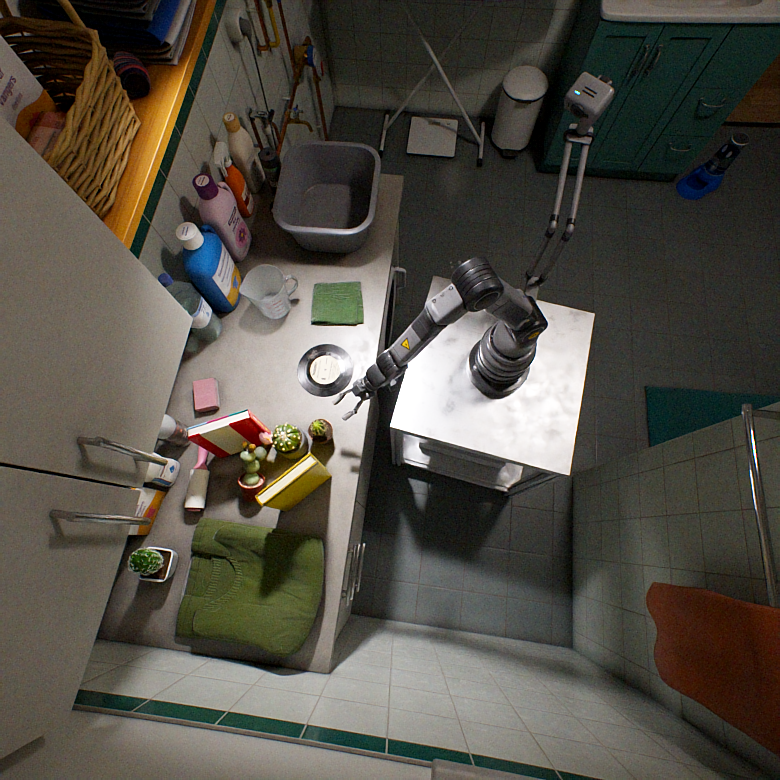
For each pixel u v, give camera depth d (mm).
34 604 539
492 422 1424
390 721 867
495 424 1422
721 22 1843
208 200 1252
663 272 2447
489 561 2000
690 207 2576
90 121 665
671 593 1076
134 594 1159
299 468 1020
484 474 1976
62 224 512
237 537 1141
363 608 1952
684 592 1034
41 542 536
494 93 2679
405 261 2511
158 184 1177
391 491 2110
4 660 510
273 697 904
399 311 2412
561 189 1145
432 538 2038
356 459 1257
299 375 1340
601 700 1210
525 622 1918
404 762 734
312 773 667
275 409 1310
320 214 1523
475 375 1428
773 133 2723
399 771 706
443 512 2073
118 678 901
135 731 723
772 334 2313
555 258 1230
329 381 1332
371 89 2760
